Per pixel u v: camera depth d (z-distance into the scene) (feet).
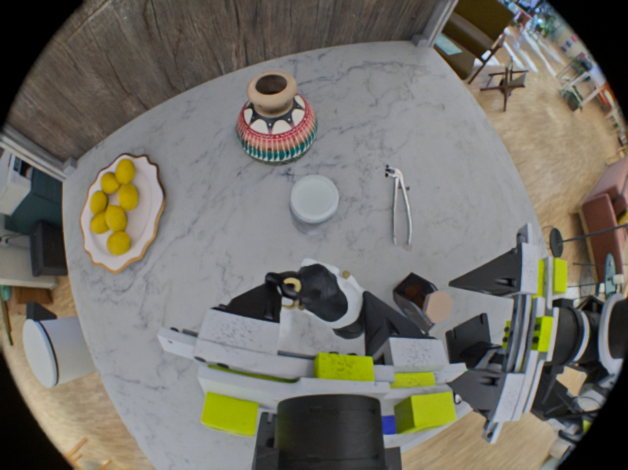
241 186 1.695
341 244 1.672
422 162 1.816
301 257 1.643
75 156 1.588
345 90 1.887
